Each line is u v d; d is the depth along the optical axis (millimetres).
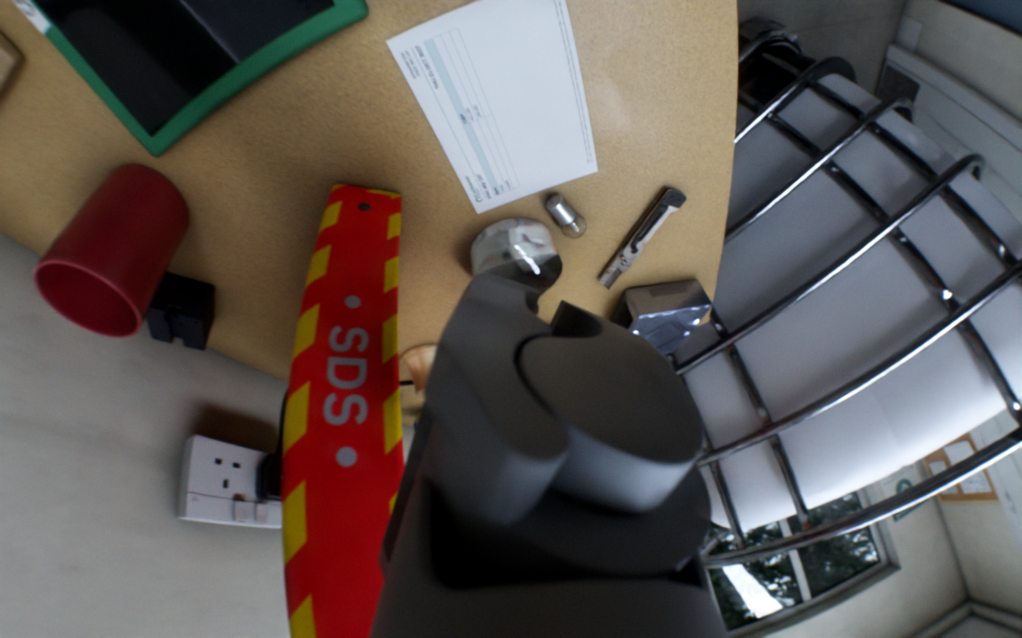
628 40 173
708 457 634
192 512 210
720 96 214
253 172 185
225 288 257
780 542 474
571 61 181
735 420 638
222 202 192
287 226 230
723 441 647
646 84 201
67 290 113
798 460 517
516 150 230
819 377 521
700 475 72
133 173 134
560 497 52
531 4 147
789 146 620
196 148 153
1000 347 259
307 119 171
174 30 88
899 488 1225
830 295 528
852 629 995
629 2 152
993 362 257
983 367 280
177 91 113
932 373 352
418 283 325
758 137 685
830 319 522
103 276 107
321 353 145
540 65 180
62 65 68
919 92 670
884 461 404
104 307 141
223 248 223
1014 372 239
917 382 372
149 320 204
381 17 136
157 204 149
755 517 573
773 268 632
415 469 89
